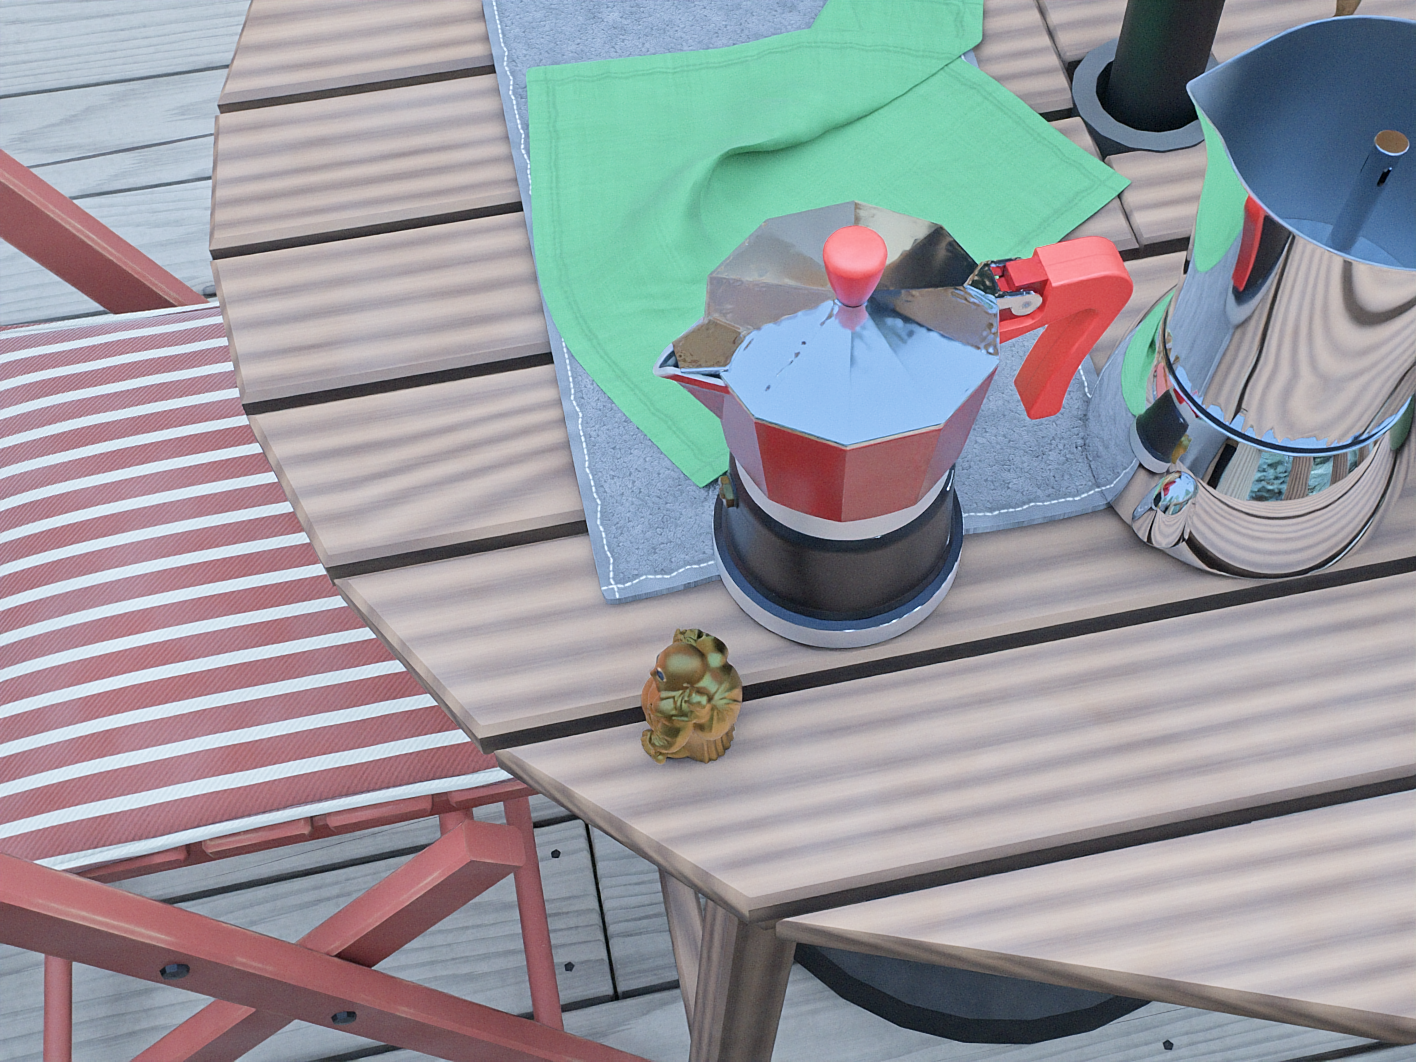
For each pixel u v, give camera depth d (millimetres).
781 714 618
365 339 706
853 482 539
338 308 714
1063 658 628
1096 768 607
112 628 910
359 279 722
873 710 619
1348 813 597
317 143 760
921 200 733
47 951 818
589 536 657
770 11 793
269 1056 1286
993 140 750
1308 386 565
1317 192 613
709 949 806
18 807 873
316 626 907
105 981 1317
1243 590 647
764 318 534
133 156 1739
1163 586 643
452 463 675
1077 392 683
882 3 784
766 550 600
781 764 609
